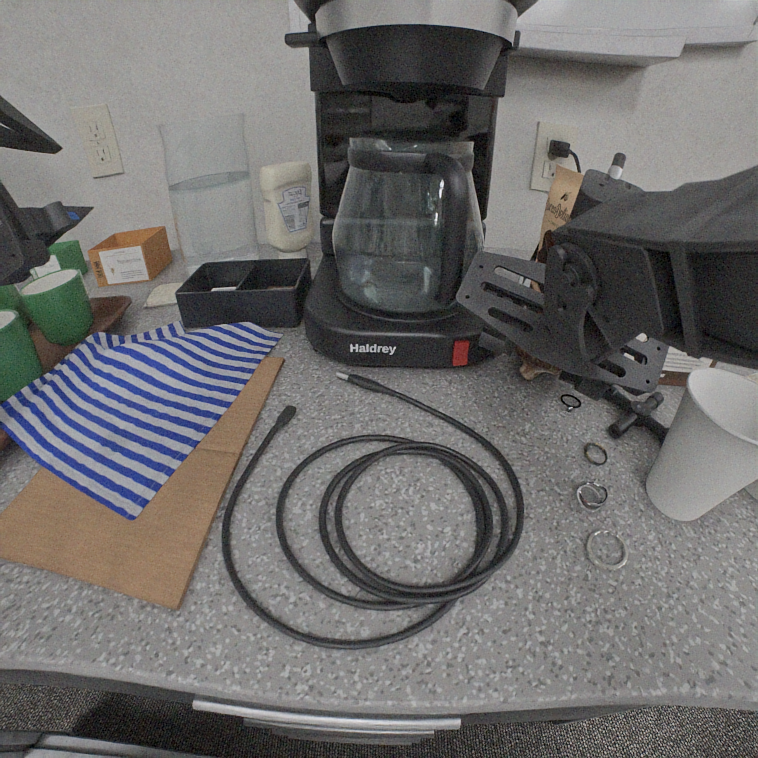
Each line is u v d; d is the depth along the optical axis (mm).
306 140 546
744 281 78
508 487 253
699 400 222
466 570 199
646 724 726
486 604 190
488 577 199
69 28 439
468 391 333
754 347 84
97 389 320
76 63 462
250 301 396
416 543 223
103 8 426
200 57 461
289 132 537
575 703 160
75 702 754
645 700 157
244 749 703
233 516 235
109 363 316
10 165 550
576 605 184
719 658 156
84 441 272
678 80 450
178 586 190
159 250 554
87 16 431
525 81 471
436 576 205
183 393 321
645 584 188
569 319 170
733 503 226
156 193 593
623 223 112
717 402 217
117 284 535
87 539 206
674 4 398
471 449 281
